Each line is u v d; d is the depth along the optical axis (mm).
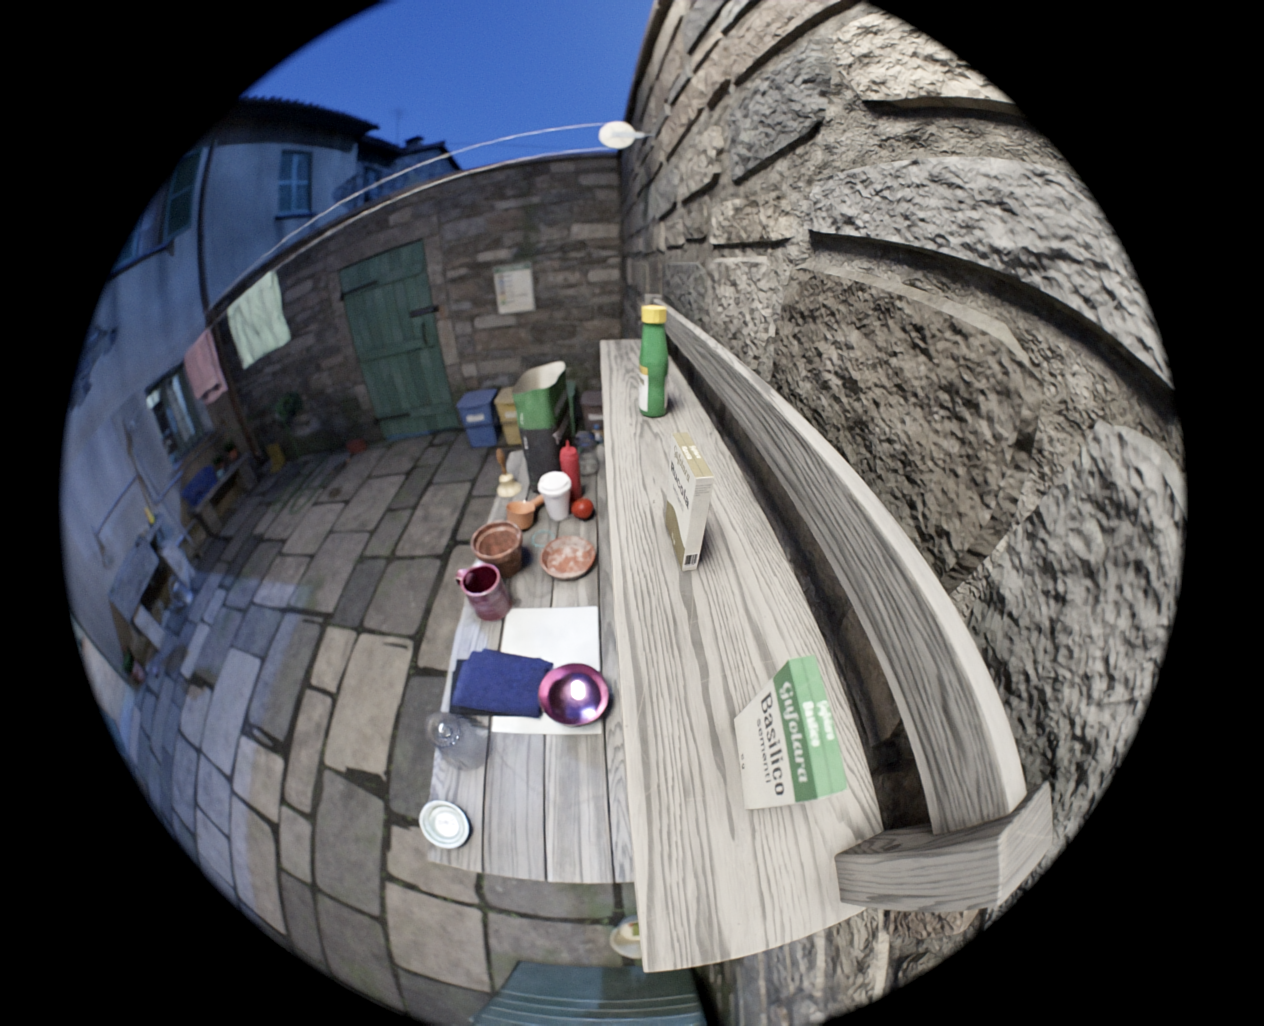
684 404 652
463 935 426
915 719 120
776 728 151
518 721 568
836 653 280
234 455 2412
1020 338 81
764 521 396
